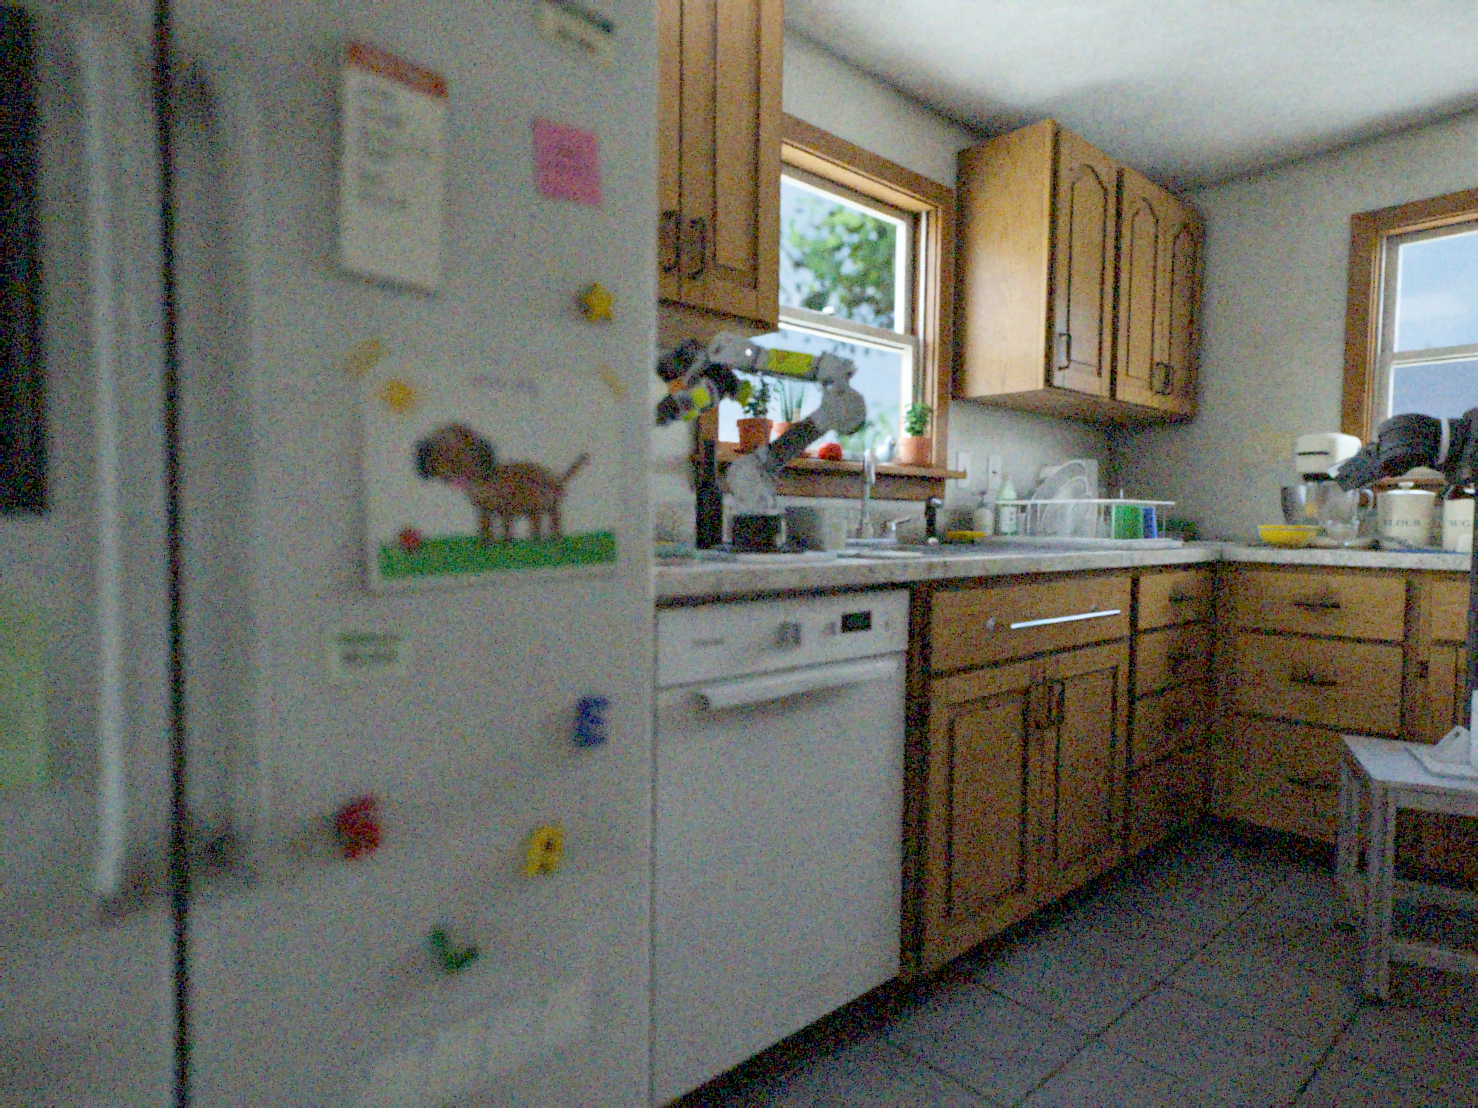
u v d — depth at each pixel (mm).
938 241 2635
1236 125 2722
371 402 792
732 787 1354
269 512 740
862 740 1564
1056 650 2014
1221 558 2600
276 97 731
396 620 817
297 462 753
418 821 839
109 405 615
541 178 897
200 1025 723
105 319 613
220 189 663
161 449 689
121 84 614
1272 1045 1658
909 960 1674
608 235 955
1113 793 2210
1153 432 3348
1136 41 2253
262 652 689
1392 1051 1648
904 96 2507
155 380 683
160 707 694
